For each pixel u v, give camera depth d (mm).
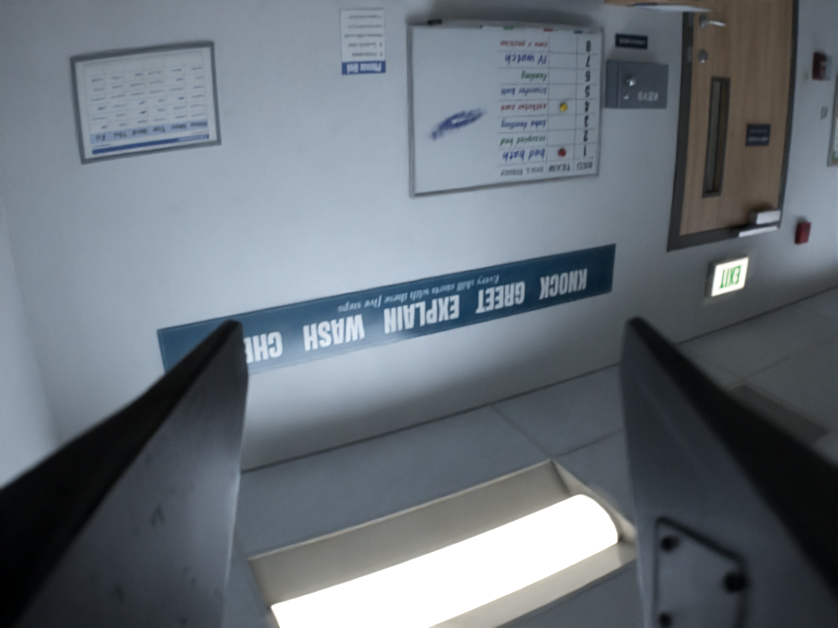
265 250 2101
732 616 62
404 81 2116
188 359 91
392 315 2403
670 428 83
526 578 1883
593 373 2993
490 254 2513
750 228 3169
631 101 2468
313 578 1909
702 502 72
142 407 78
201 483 87
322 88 2001
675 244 2982
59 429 1965
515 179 2432
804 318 3498
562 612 1657
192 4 1731
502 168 2389
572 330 2859
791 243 3520
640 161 2715
